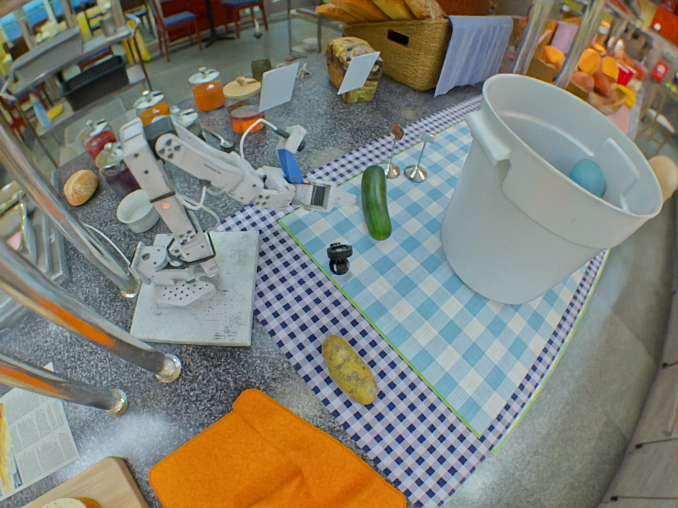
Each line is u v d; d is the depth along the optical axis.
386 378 0.379
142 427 0.320
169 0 2.911
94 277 0.438
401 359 0.393
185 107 0.730
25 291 0.140
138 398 0.341
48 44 1.099
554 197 0.242
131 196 0.494
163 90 2.495
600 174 0.324
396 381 0.377
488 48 0.762
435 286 0.456
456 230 0.418
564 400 1.101
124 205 0.486
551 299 0.446
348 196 0.437
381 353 0.398
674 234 1.769
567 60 0.650
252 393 0.354
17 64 0.981
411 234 0.509
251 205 0.533
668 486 0.484
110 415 0.319
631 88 1.226
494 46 0.782
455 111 0.754
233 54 2.949
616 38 1.076
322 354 0.379
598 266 0.486
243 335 0.388
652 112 2.389
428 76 0.763
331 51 0.713
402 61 0.765
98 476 0.256
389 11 0.631
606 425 1.002
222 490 0.288
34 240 0.424
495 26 0.698
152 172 0.237
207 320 0.396
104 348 0.234
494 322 0.423
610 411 1.038
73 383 0.245
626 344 1.235
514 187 0.276
